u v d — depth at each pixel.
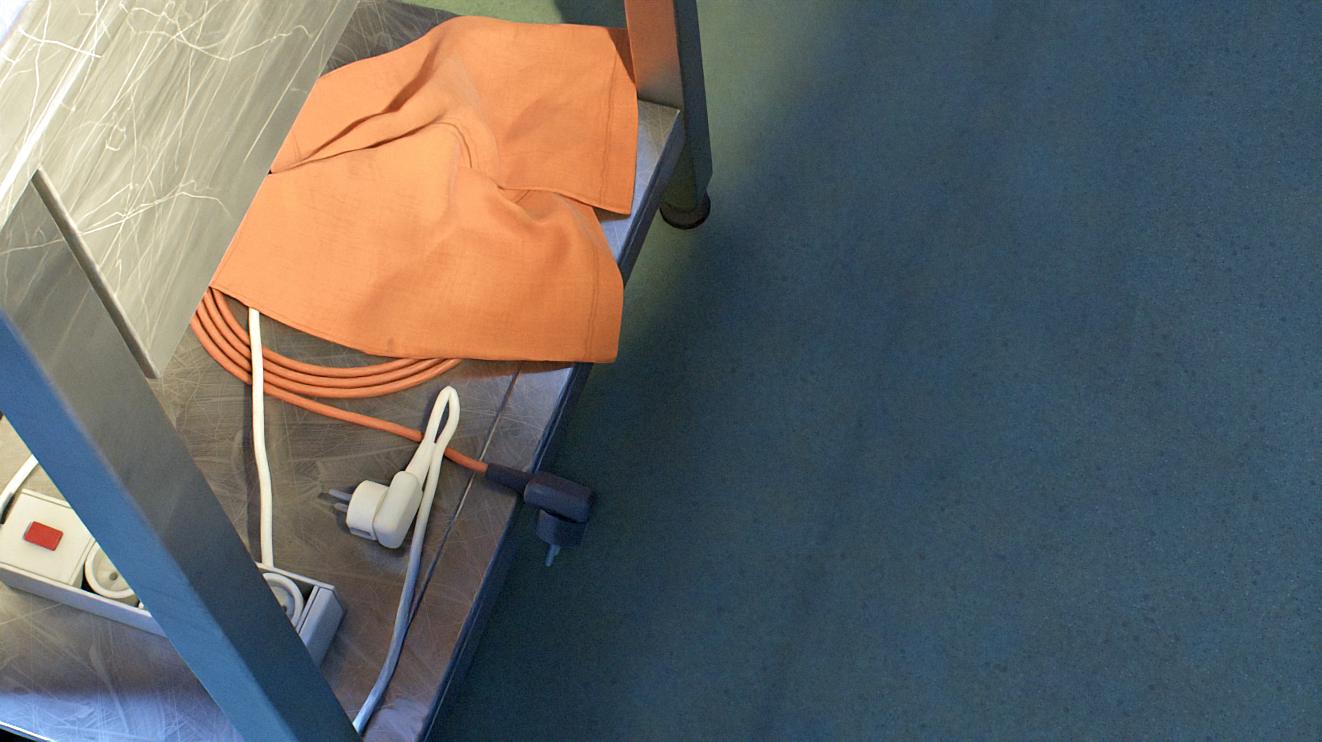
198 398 1.406
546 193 1.449
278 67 0.842
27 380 0.732
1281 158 1.657
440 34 1.542
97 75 0.706
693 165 1.572
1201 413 1.541
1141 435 1.535
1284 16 1.733
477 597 1.317
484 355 1.392
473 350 1.391
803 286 1.622
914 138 1.690
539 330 1.406
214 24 0.779
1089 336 1.582
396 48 1.556
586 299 1.416
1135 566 1.480
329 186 1.437
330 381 1.399
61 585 1.297
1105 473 1.521
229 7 0.788
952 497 1.519
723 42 1.755
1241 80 1.701
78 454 0.781
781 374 1.582
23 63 0.638
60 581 1.299
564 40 1.546
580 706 1.452
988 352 1.581
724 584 1.494
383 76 1.535
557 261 1.425
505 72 1.532
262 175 0.853
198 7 0.764
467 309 1.410
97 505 0.826
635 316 1.618
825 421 1.559
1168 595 1.467
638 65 1.482
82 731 1.284
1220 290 1.596
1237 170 1.654
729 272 1.634
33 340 0.708
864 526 1.511
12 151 0.645
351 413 1.384
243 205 0.842
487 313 1.413
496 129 1.498
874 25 1.755
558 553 1.368
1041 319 1.593
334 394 1.394
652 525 1.522
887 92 1.717
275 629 0.988
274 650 0.993
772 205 1.664
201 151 0.795
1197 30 1.731
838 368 1.582
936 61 1.730
